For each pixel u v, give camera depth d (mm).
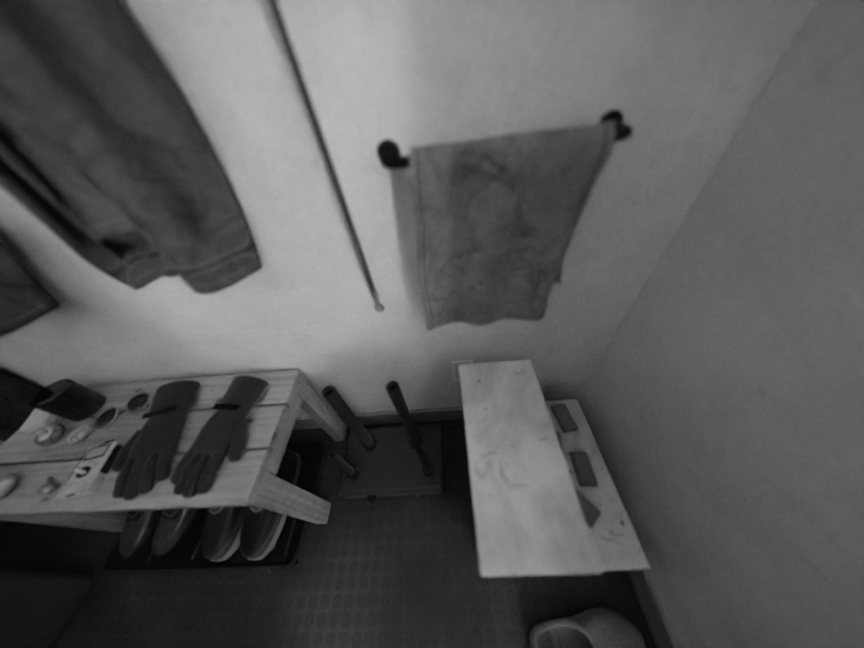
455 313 555
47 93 267
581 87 352
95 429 722
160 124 353
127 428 714
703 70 342
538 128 384
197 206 408
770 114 352
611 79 347
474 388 634
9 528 979
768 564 401
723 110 373
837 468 318
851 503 309
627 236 513
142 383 819
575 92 355
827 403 322
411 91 351
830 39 294
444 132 385
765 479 395
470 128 382
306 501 781
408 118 372
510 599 724
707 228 449
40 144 291
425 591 752
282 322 669
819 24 302
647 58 333
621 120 375
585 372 871
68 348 726
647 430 633
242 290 591
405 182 433
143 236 403
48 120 276
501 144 336
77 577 814
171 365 794
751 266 389
